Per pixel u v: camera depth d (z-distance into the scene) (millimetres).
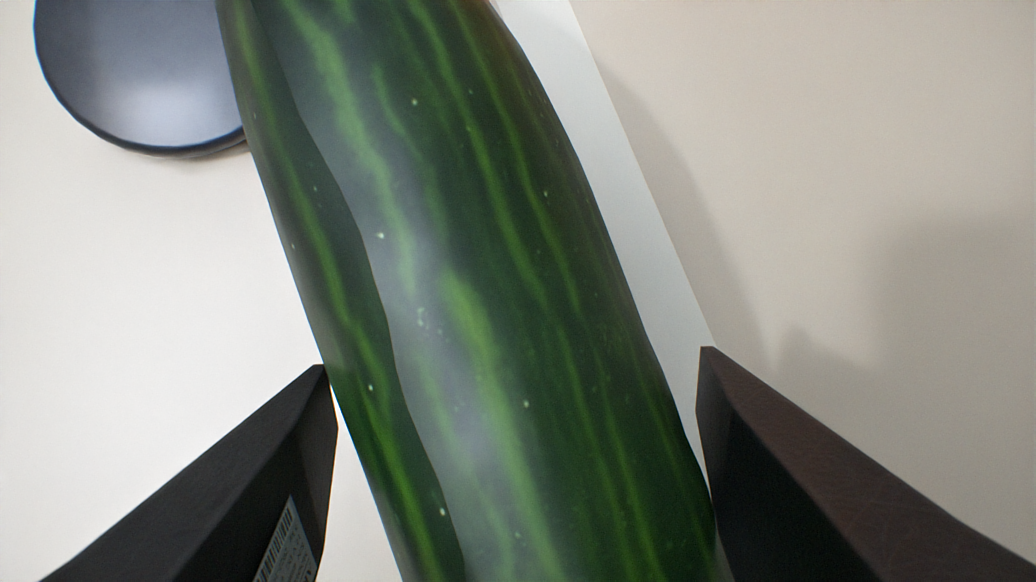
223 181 165
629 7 173
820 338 166
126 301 162
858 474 73
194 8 158
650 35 172
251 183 166
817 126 171
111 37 157
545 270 86
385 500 88
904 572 61
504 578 80
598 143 169
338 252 86
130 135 157
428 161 84
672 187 169
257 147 95
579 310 88
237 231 164
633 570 83
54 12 159
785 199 169
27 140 165
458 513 81
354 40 86
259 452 81
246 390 161
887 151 171
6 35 167
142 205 164
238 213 165
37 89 166
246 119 96
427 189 83
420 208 83
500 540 80
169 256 163
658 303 166
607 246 96
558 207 90
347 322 86
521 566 80
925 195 170
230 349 162
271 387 161
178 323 162
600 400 86
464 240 83
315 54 87
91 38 157
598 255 93
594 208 97
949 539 64
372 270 83
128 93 156
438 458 81
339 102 85
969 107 173
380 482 88
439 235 83
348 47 86
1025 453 165
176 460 159
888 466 164
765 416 83
